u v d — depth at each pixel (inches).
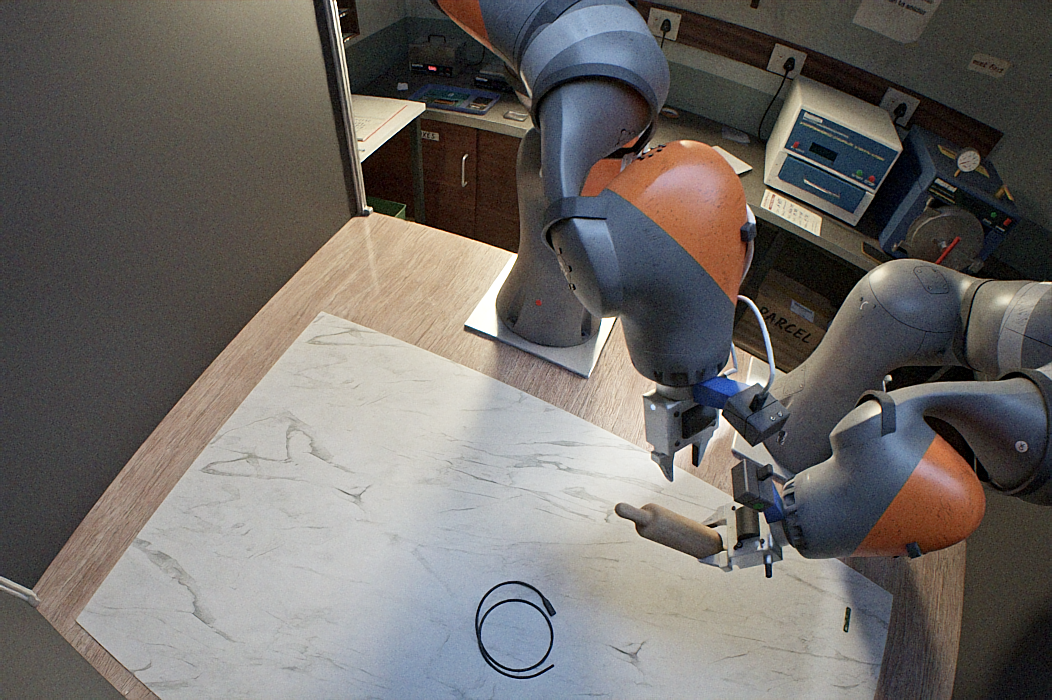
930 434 11.58
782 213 41.63
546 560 32.22
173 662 33.34
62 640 34.36
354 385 40.39
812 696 24.89
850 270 53.66
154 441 41.44
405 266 45.58
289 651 32.51
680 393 16.20
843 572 27.49
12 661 23.89
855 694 24.07
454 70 60.62
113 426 37.74
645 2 42.93
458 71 61.58
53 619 36.14
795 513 16.33
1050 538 17.23
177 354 39.90
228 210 36.09
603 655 29.09
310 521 36.08
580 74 11.98
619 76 11.48
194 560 36.26
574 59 12.07
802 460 29.80
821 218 40.75
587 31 11.50
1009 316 11.98
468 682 29.94
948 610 24.09
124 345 34.79
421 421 38.04
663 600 29.70
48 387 30.89
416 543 34.19
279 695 31.42
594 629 29.85
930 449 11.31
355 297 44.70
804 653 26.13
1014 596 19.06
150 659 33.66
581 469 34.41
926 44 25.73
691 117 51.90
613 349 38.26
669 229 11.77
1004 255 34.02
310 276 46.91
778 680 25.92
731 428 33.68
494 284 42.53
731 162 46.07
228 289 40.94
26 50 17.76
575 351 38.26
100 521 39.06
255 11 26.52
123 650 34.23
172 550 36.88
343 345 42.36
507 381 38.43
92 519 39.28
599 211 13.00
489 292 42.19
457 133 59.25
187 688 32.45
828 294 59.39
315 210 44.62
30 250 24.89
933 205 30.15
